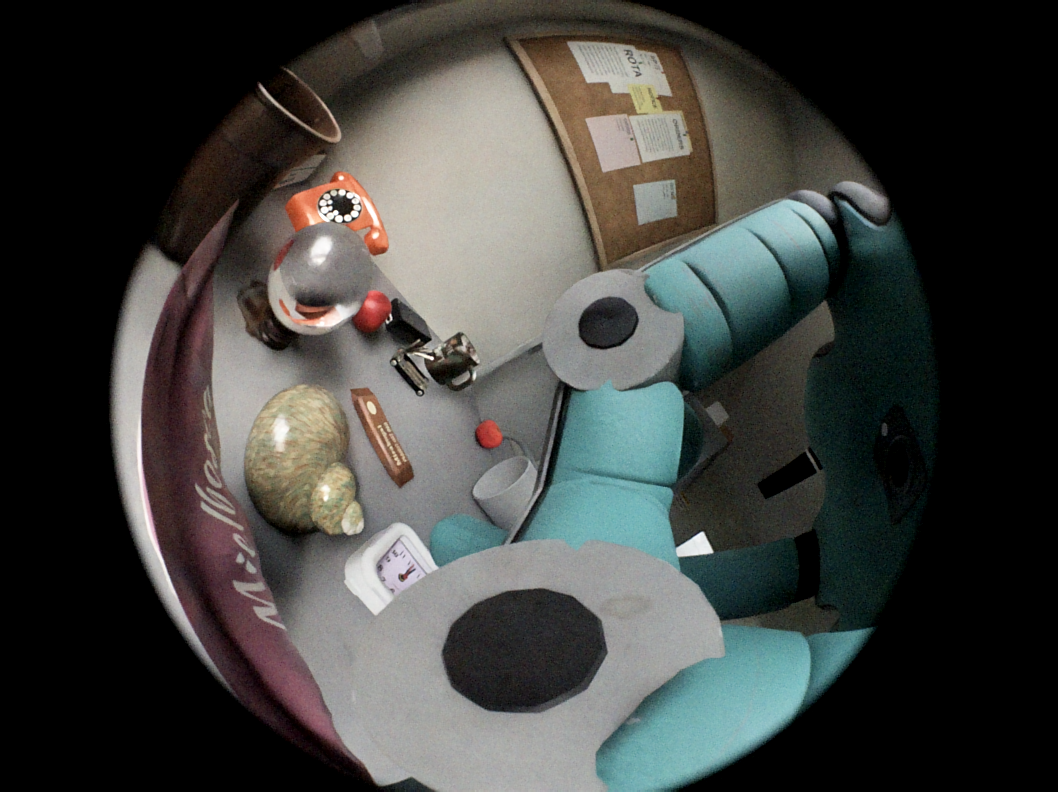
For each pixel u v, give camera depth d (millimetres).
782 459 1693
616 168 463
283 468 95
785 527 1743
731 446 2692
